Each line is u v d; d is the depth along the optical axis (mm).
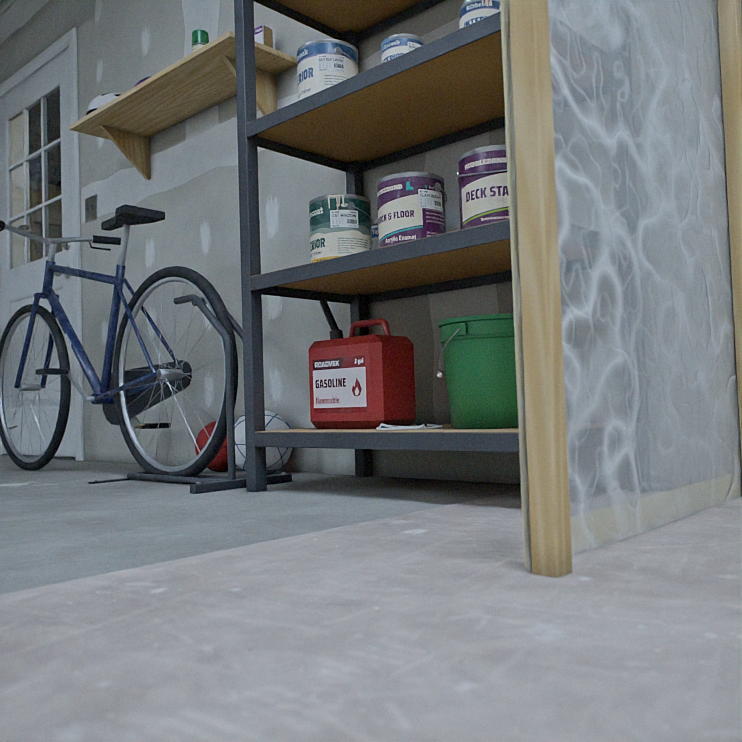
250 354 2021
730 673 594
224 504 1765
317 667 639
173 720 539
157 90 2770
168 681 617
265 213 2714
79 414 3627
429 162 2205
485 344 1650
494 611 789
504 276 2016
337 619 780
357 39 2392
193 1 3030
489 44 1613
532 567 952
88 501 1916
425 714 535
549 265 951
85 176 3638
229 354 2129
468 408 1682
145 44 3276
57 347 2907
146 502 1854
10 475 2844
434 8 2198
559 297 966
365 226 2000
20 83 4161
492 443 1500
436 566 1017
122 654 689
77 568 1088
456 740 492
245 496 1912
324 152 2266
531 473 954
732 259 1590
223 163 2886
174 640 727
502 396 1648
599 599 824
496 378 1648
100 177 3538
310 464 2542
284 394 2636
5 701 585
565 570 941
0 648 719
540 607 798
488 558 1058
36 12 4024
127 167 3371
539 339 948
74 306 3681
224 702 569
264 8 2726
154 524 1488
